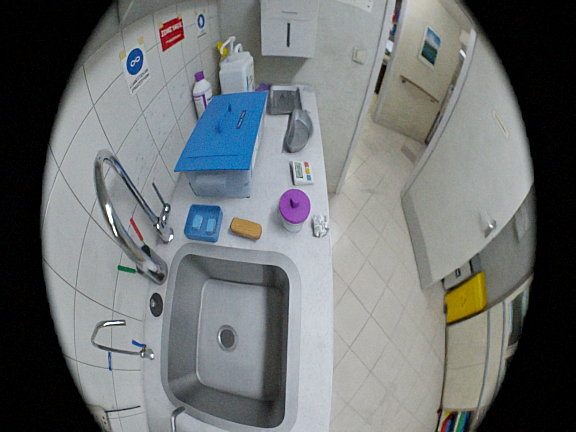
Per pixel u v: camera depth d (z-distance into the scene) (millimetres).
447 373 783
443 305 1227
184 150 454
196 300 545
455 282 1119
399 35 1198
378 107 2218
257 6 538
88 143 124
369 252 1481
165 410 240
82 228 134
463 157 728
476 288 753
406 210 1638
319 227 492
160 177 468
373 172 1914
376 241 1531
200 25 437
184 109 546
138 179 351
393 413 817
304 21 536
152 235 442
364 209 1674
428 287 1330
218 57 724
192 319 501
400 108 2109
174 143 526
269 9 486
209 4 416
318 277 464
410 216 1566
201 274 569
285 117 759
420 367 980
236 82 604
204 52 564
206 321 549
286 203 467
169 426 215
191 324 490
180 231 493
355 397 948
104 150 140
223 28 617
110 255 239
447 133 872
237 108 544
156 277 213
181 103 513
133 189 288
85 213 144
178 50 376
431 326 1148
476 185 616
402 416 776
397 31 1188
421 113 2025
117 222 135
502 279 445
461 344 737
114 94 168
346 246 1496
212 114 531
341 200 1700
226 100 574
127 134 267
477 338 528
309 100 851
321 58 790
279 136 694
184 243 477
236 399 411
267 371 496
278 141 680
